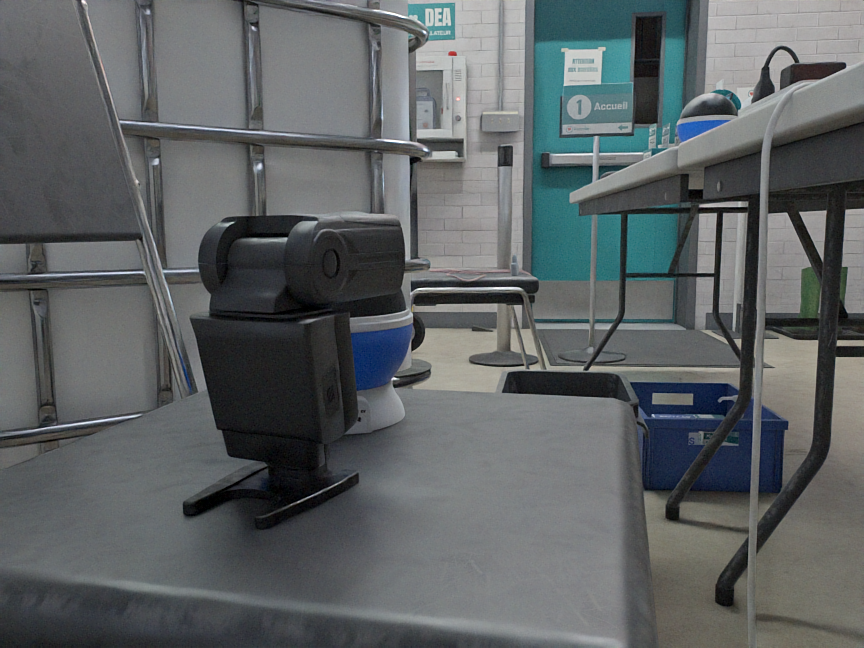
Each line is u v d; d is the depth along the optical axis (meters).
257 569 0.314
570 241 4.647
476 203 4.429
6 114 0.567
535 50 4.521
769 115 0.850
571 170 4.592
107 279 1.067
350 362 0.400
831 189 1.120
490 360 3.314
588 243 4.640
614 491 0.405
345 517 0.370
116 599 0.297
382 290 0.432
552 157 4.528
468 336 4.190
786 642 1.106
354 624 0.276
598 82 4.515
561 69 4.523
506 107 4.346
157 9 1.103
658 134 4.525
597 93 3.309
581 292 4.680
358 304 0.508
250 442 0.397
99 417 1.090
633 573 0.315
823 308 1.146
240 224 0.399
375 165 1.316
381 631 0.272
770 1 4.163
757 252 1.481
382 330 0.515
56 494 0.406
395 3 1.337
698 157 1.142
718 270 2.939
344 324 0.392
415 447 0.486
